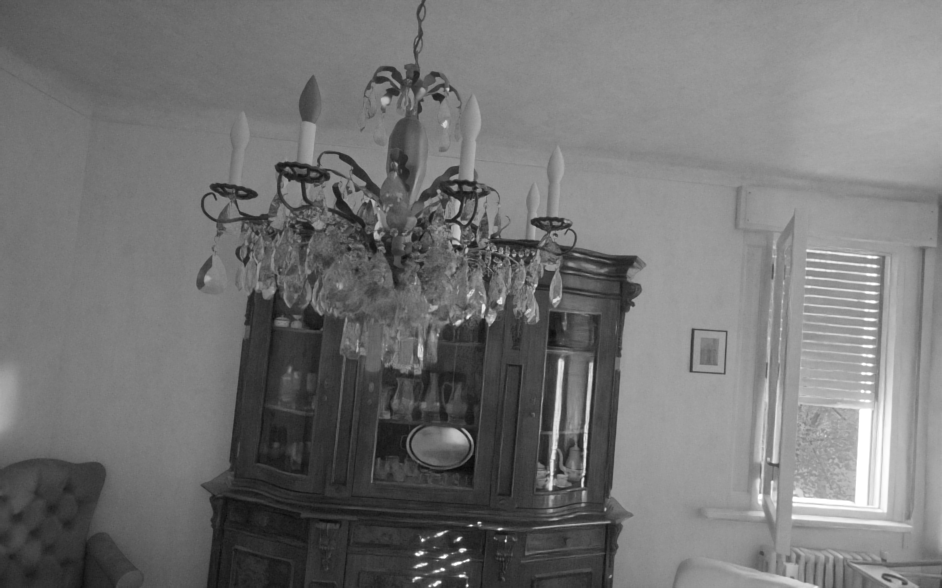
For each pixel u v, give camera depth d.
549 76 2.251
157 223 3.019
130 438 2.957
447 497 2.582
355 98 2.654
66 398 2.947
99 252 2.993
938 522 3.099
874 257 3.510
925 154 2.728
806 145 2.747
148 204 3.021
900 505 3.191
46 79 2.650
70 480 2.585
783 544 2.362
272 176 3.068
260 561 2.553
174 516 2.951
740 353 3.184
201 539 2.954
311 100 0.779
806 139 2.670
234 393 3.000
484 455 2.601
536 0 1.743
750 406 3.178
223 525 2.632
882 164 2.917
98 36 2.247
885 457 3.226
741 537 3.127
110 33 2.213
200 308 3.011
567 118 2.671
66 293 2.953
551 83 2.312
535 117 2.693
